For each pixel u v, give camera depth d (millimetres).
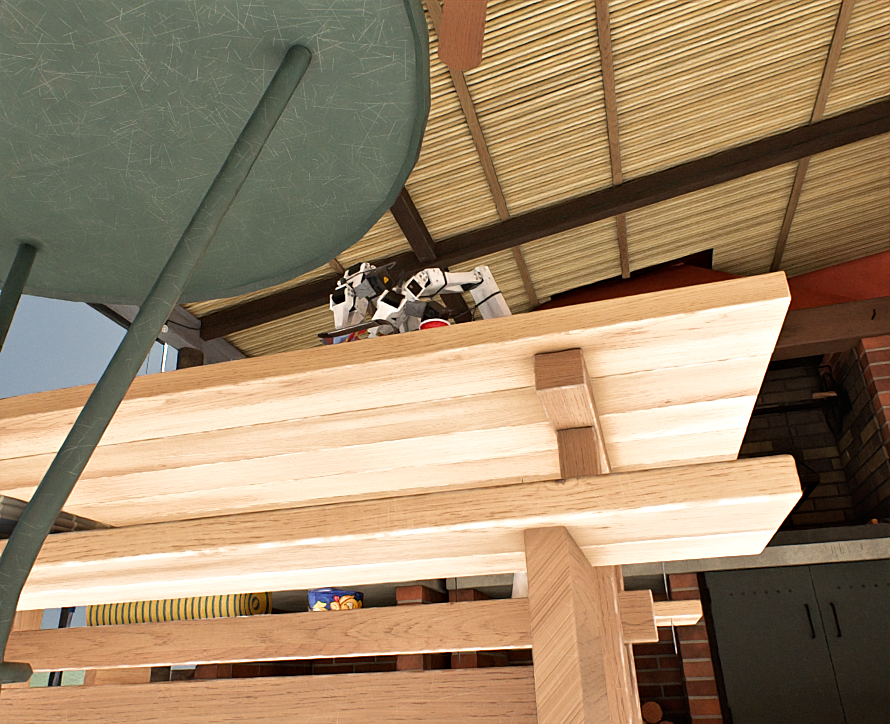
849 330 3187
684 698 3431
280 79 472
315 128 556
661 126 2932
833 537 2914
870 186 3579
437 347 985
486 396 1137
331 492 1657
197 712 725
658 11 2421
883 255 4207
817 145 2979
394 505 617
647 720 2982
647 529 622
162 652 1362
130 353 400
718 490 546
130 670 2012
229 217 656
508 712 642
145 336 405
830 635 2790
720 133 3033
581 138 2912
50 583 789
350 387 1083
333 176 609
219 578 800
